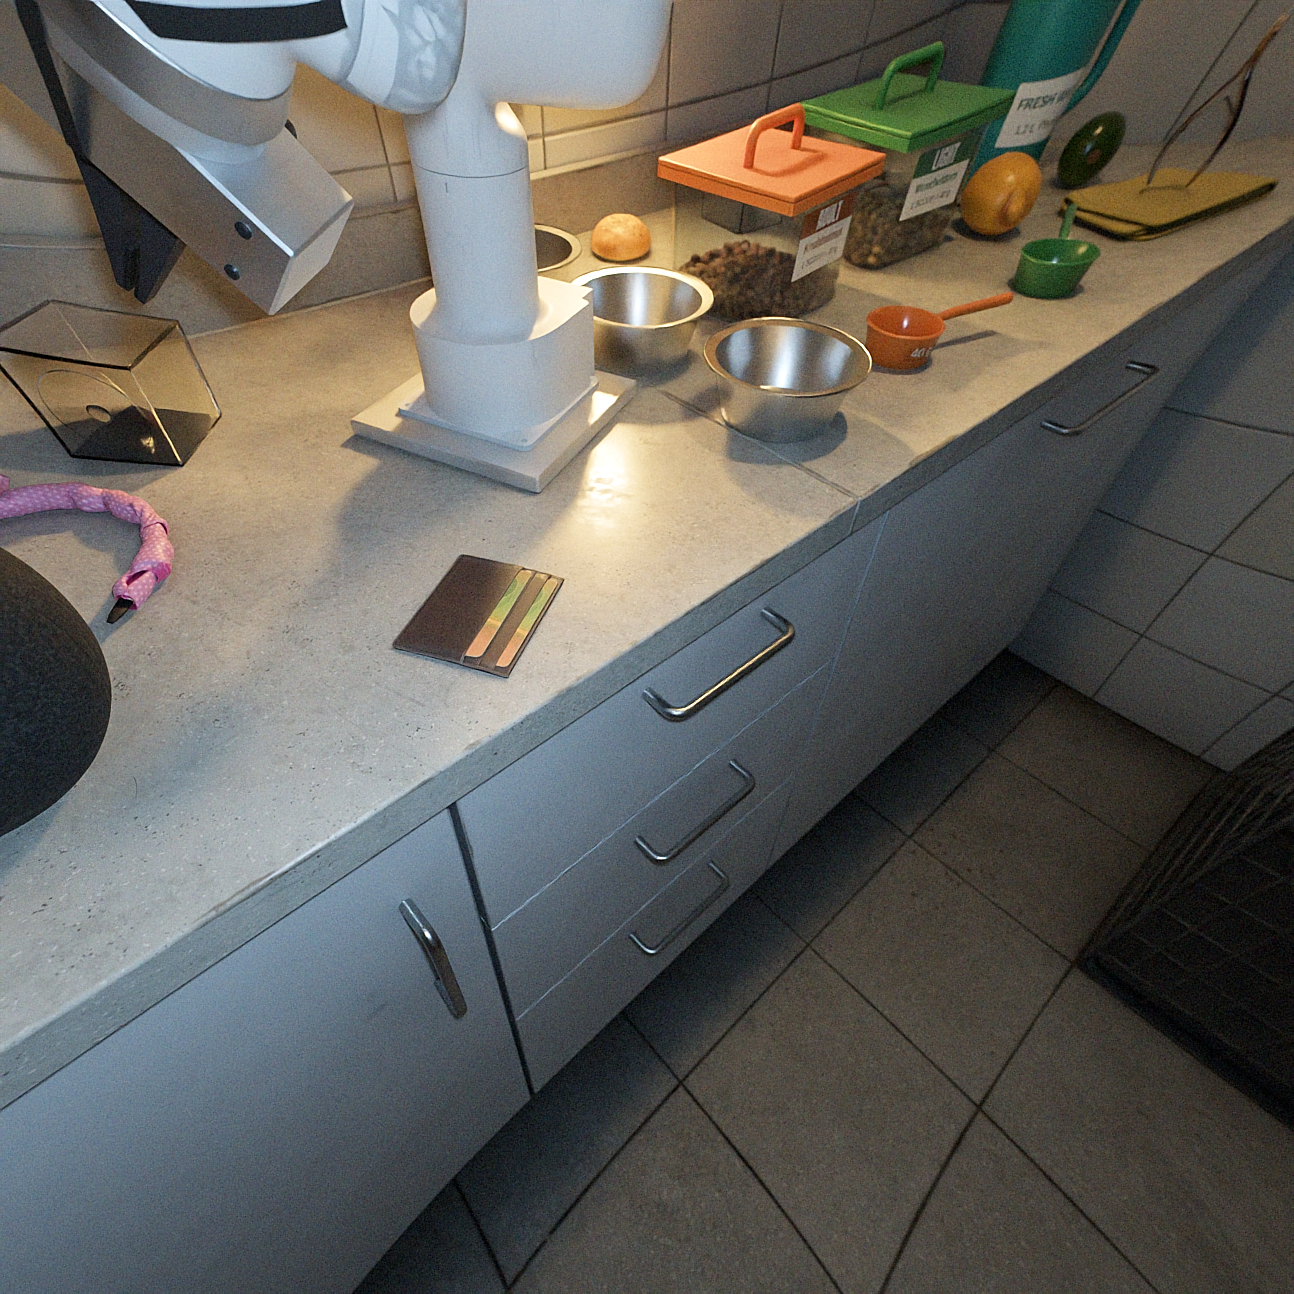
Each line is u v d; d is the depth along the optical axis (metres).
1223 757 1.521
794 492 0.597
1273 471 1.256
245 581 0.507
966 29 1.291
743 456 0.631
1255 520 1.297
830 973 1.231
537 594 0.501
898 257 0.920
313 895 0.395
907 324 0.768
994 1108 1.116
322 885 0.395
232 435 0.626
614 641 0.479
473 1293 0.973
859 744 1.182
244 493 0.573
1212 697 1.475
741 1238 1.007
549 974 0.782
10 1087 0.337
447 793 0.426
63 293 0.672
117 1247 0.502
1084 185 1.086
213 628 0.476
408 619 0.487
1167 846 1.369
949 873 1.359
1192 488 1.328
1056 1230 1.044
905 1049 1.159
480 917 0.639
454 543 0.542
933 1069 1.143
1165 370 1.114
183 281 0.711
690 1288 0.978
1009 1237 1.033
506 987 0.720
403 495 0.579
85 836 0.378
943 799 1.465
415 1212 0.914
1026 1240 1.034
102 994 0.336
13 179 0.651
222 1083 0.475
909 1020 1.187
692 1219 1.016
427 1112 0.759
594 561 0.533
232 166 0.327
